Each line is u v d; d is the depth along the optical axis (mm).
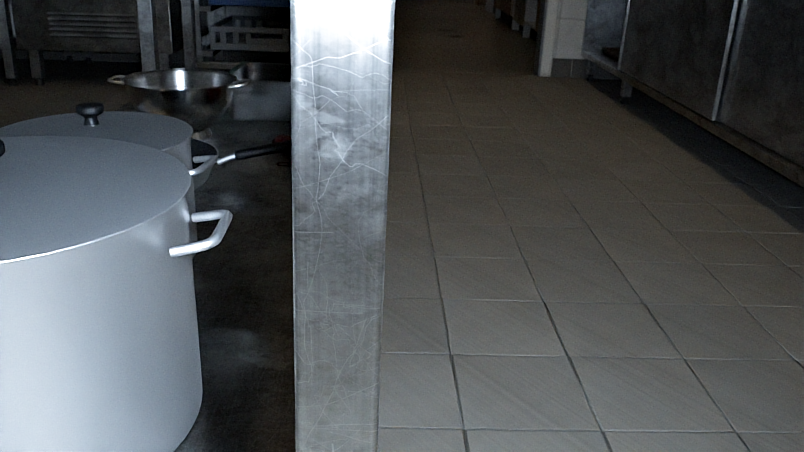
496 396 1128
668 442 1037
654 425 1074
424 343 1267
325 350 330
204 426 663
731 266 1630
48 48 3049
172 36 3057
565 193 2062
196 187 1260
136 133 914
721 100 2312
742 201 2063
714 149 2594
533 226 1811
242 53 3777
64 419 523
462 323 1339
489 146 2499
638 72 2993
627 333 1329
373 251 313
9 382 492
